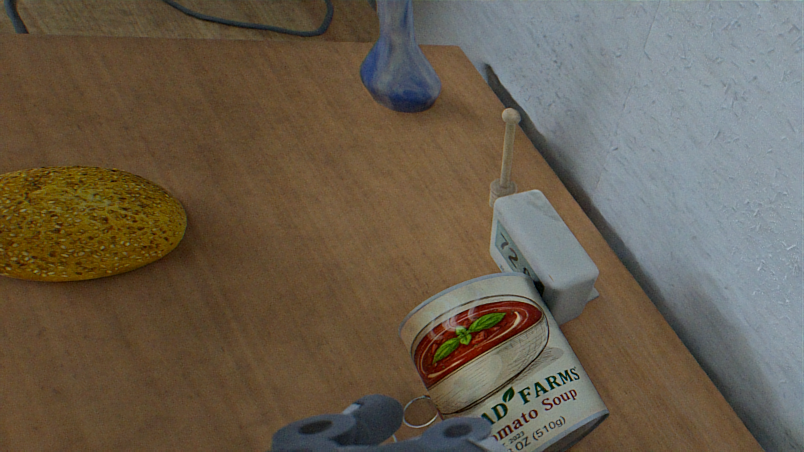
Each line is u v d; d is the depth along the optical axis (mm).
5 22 367
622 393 338
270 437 230
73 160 256
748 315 352
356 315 281
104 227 224
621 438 318
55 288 223
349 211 316
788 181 281
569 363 265
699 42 288
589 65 371
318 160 327
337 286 286
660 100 331
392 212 332
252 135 314
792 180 279
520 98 466
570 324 350
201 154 291
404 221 332
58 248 214
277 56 359
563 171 461
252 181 297
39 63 276
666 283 411
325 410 247
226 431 224
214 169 290
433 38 554
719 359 399
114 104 283
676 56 305
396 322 290
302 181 313
